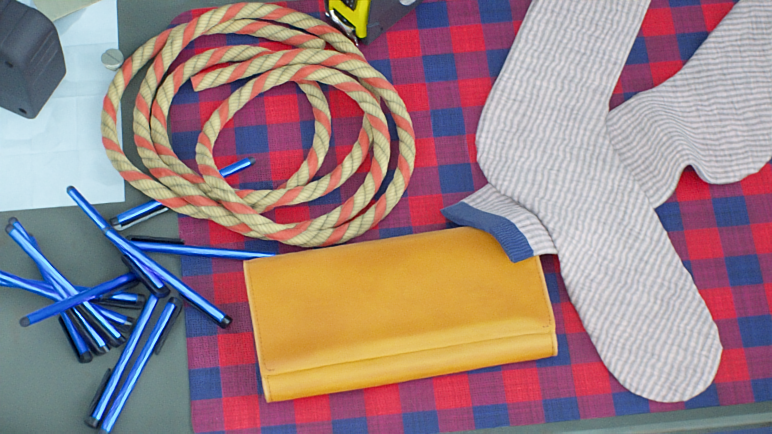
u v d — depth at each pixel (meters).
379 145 1.438
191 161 1.451
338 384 1.350
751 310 1.395
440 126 1.465
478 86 1.482
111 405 1.362
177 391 1.367
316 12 1.512
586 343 1.383
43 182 1.443
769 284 1.404
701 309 1.389
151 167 1.428
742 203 1.435
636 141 1.451
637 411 1.359
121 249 1.405
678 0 1.518
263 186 1.441
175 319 1.387
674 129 1.437
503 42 1.500
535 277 1.378
